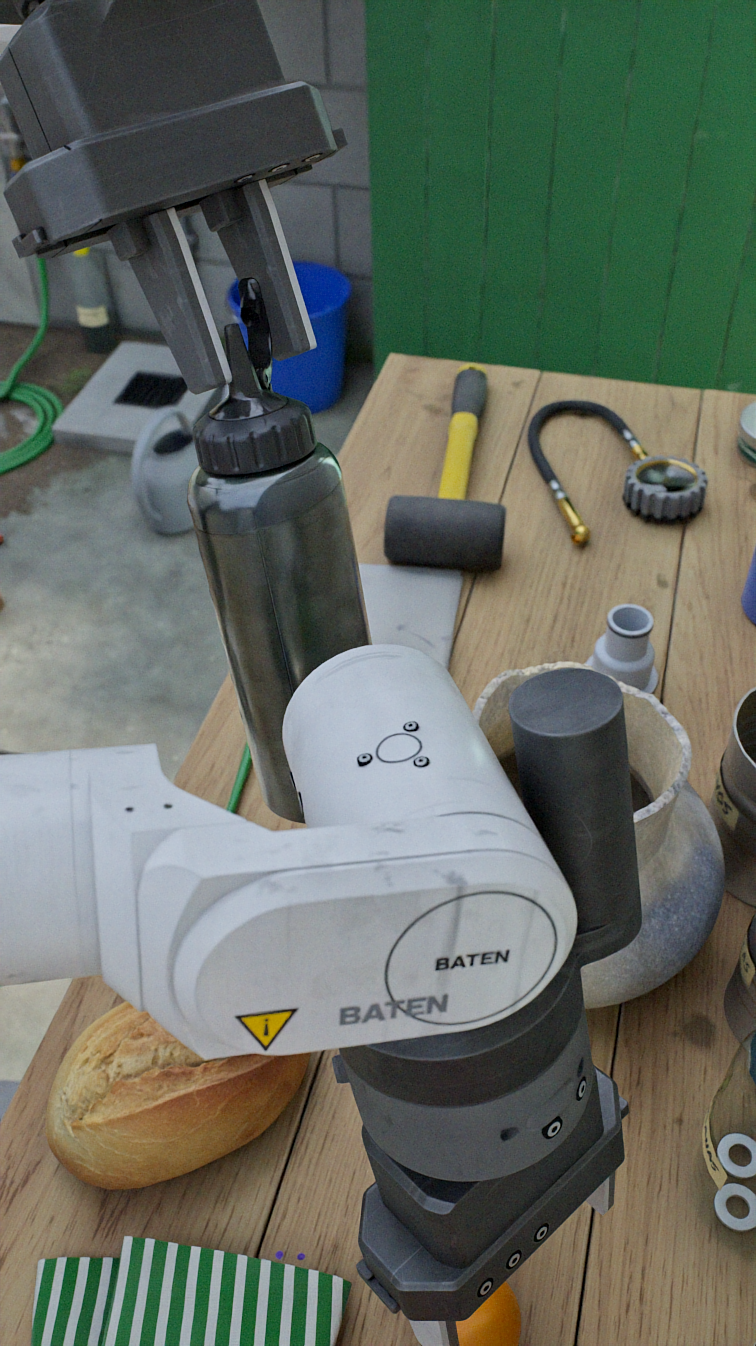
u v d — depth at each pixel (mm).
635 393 1174
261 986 295
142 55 369
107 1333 554
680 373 2292
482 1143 374
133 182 368
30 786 309
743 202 2026
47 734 1999
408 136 2188
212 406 2702
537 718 338
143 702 2048
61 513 2448
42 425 2663
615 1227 603
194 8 377
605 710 335
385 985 305
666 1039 677
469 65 2056
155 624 2193
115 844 296
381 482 1076
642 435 1120
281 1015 302
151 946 294
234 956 287
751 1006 648
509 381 1196
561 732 331
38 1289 585
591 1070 406
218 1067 593
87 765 318
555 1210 442
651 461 1041
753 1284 582
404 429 1137
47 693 2069
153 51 371
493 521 944
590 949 376
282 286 415
